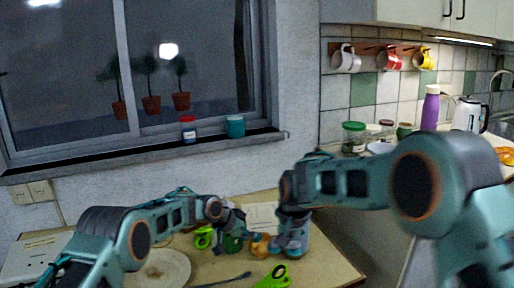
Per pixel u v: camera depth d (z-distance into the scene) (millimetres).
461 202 179
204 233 919
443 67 1351
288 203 538
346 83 1172
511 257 156
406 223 229
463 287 181
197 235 947
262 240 815
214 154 1093
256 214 1044
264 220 1007
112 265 322
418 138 221
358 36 1116
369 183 300
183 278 741
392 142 1251
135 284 719
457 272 189
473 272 170
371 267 969
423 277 878
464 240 173
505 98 1716
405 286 848
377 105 1268
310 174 433
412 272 825
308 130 1197
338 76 1148
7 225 891
